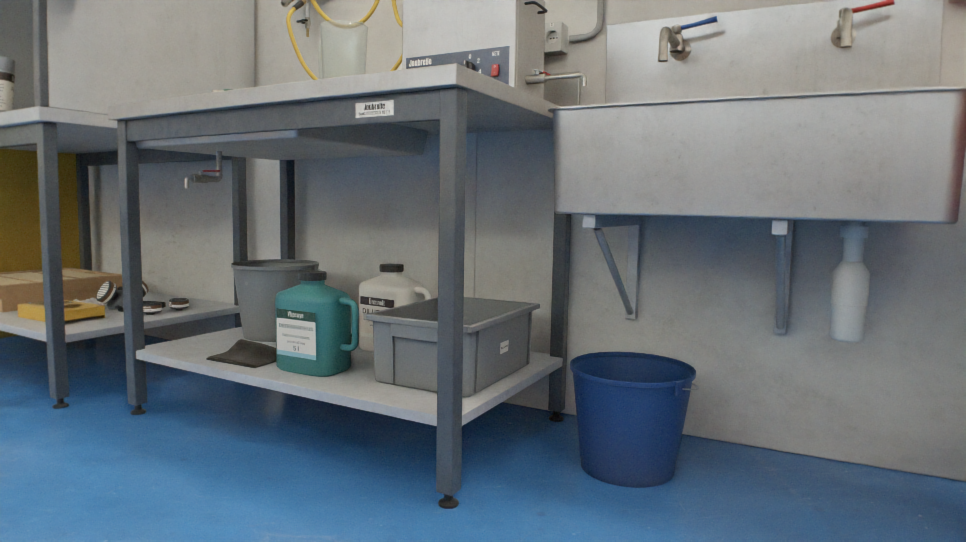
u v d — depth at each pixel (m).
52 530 1.146
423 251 2.102
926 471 1.455
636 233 1.723
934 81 1.384
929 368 1.438
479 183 1.980
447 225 1.232
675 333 1.723
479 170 1.976
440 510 1.279
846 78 1.470
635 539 1.174
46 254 1.785
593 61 1.772
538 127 1.787
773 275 1.590
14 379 2.120
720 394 1.677
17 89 2.666
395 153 1.869
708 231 1.659
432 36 1.571
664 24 1.664
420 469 1.480
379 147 1.728
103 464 1.453
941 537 1.169
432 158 2.056
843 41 1.281
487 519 1.245
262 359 1.694
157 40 2.019
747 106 1.181
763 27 1.548
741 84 1.585
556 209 1.396
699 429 1.711
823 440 1.562
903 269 1.450
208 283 2.646
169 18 2.051
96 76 1.851
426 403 1.367
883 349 1.483
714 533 1.196
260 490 1.349
